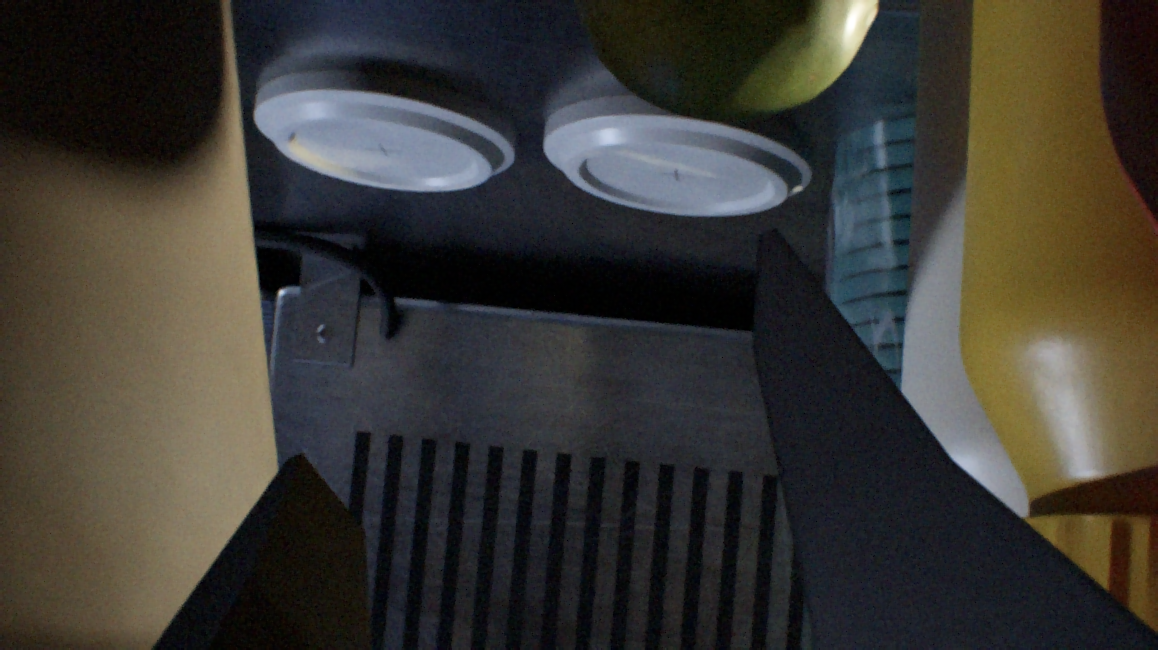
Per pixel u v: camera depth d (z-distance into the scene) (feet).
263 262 2.691
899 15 1.505
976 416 0.900
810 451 0.332
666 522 2.537
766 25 1.123
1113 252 0.604
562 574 2.541
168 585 1.095
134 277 1.128
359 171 2.062
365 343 2.626
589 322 2.601
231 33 1.349
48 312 1.063
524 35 1.664
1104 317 0.604
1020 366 0.639
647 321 2.599
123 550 1.066
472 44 1.704
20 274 1.056
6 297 1.044
